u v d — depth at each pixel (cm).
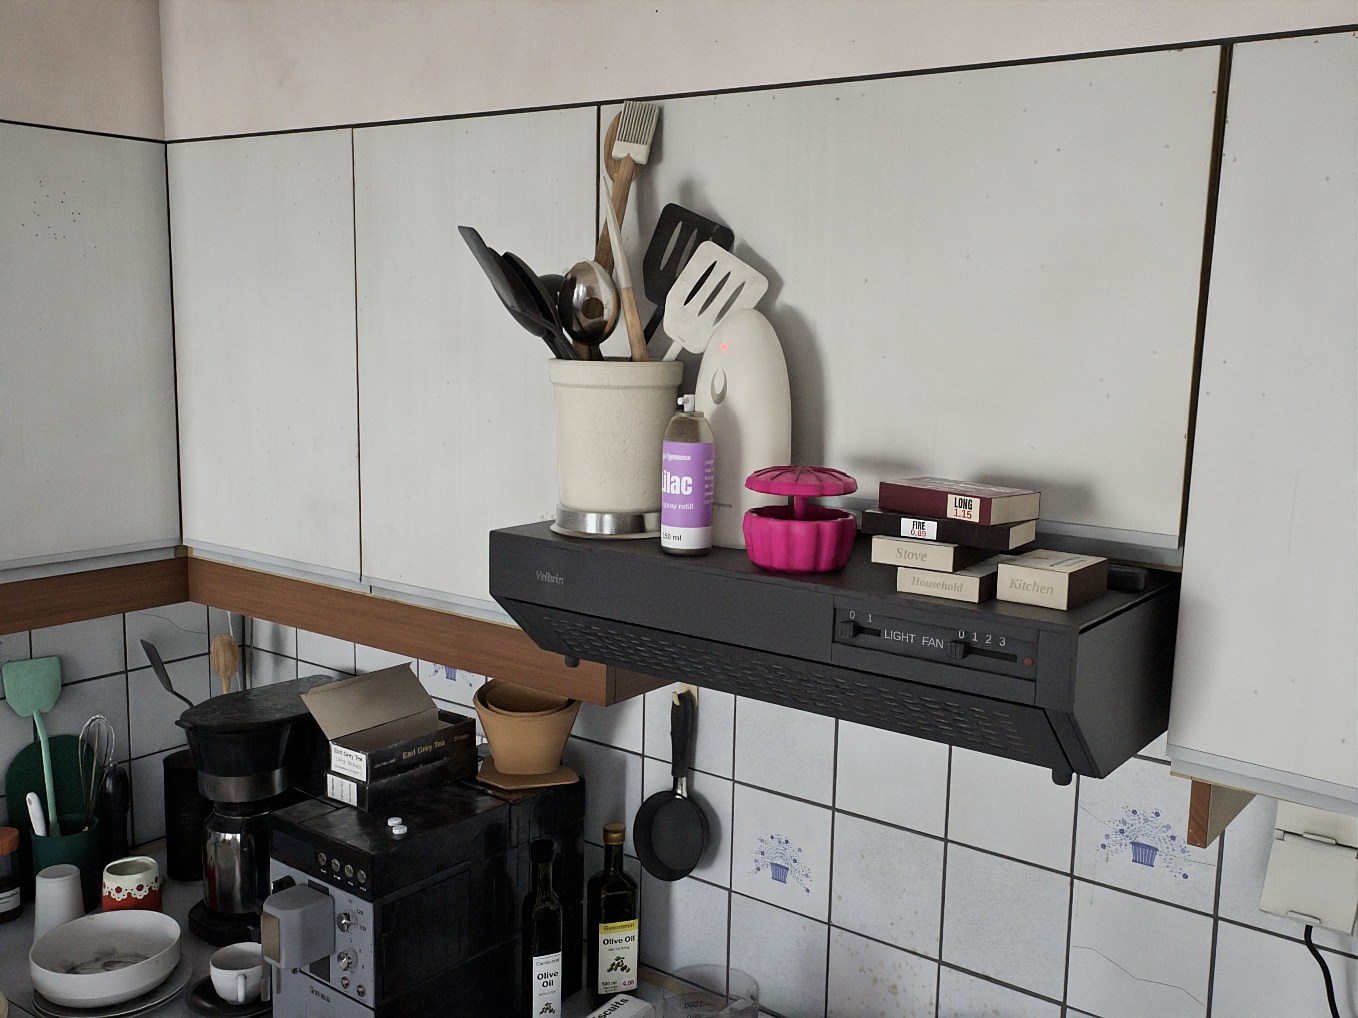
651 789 187.2
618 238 123.2
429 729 182.5
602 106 138.3
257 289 176.5
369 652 221.3
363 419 166.7
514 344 149.6
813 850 171.7
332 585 177.2
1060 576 99.9
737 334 121.1
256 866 198.0
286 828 162.8
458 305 154.3
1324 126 97.9
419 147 155.2
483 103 148.3
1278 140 100.0
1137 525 109.6
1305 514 101.5
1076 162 109.3
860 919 168.5
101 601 187.4
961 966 160.6
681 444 116.2
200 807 217.2
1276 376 101.7
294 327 172.8
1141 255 107.0
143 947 190.9
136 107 181.2
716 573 113.8
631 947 180.6
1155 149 105.5
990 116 113.3
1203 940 142.6
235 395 182.1
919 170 117.7
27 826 211.4
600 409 124.0
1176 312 105.9
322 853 158.4
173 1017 179.0
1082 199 109.4
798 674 112.4
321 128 166.9
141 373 185.9
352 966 156.2
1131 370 108.5
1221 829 118.2
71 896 196.1
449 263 154.4
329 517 172.9
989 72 112.9
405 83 155.4
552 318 127.0
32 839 205.2
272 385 176.9
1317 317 99.5
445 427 157.9
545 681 155.9
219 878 197.8
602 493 125.6
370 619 173.9
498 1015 173.0
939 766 159.3
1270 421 102.4
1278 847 130.5
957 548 103.0
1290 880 128.6
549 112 142.7
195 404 187.9
